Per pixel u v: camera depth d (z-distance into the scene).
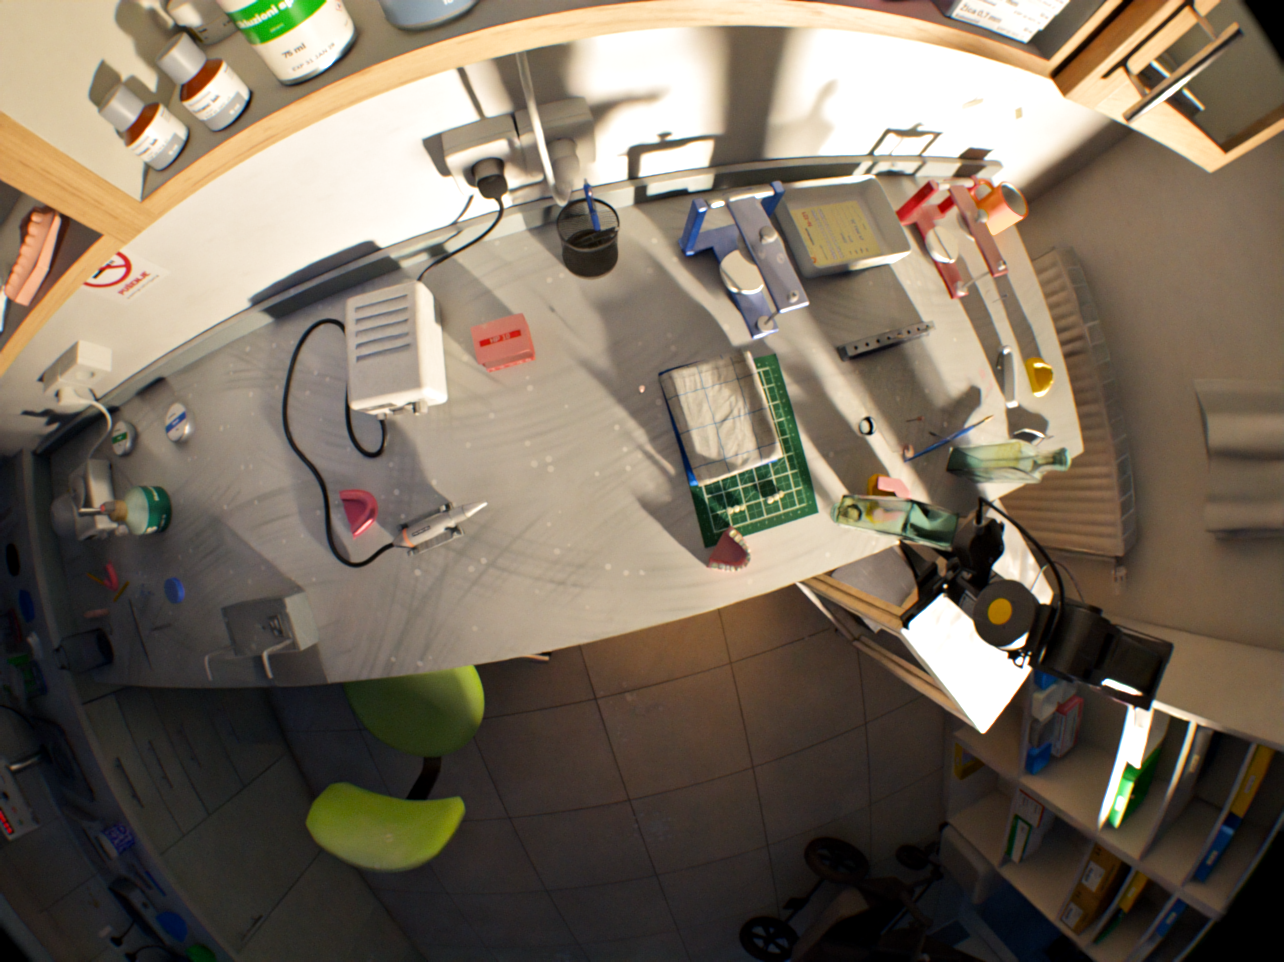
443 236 0.621
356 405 0.565
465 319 0.662
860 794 1.357
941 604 0.679
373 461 0.648
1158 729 0.439
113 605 0.626
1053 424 0.651
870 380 0.656
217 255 0.462
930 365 0.658
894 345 0.656
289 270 0.576
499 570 0.638
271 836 0.976
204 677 0.620
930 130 0.555
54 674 0.511
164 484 0.645
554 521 0.643
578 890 1.331
